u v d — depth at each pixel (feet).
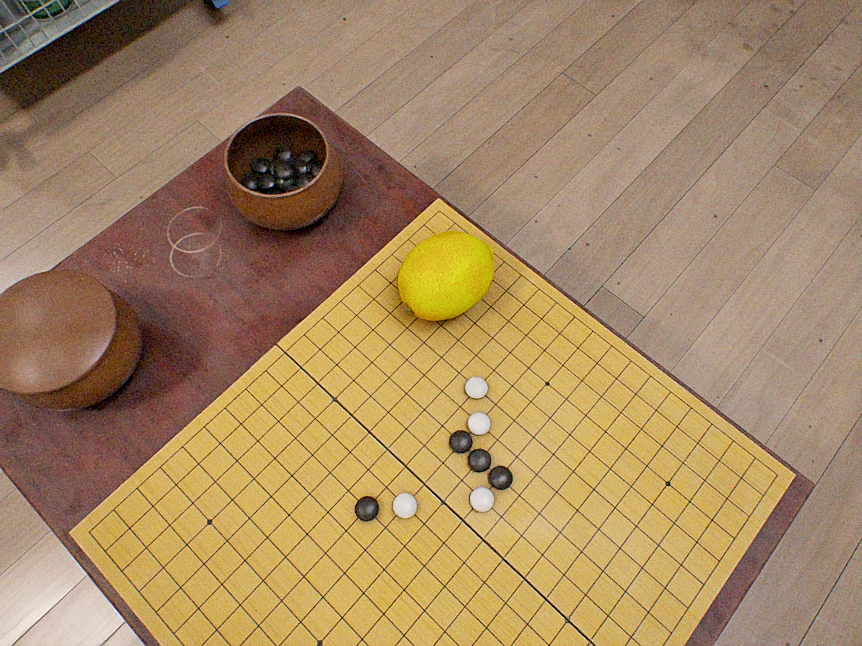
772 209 3.063
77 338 1.561
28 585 2.313
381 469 1.665
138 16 3.495
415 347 1.809
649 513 1.634
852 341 2.785
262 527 1.599
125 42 3.415
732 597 1.608
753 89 3.376
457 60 3.416
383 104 3.280
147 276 1.945
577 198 3.065
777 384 2.695
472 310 1.861
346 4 3.571
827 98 3.360
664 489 1.660
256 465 1.662
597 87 3.359
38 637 2.245
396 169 2.132
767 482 1.674
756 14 3.607
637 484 1.664
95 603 2.293
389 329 1.830
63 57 3.360
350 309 1.853
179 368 1.826
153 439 1.740
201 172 2.109
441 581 1.556
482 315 1.855
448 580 1.558
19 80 3.289
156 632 1.498
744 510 1.643
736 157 3.187
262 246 1.998
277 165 1.948
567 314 1.862
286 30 3.479
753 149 3.210
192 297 1.919
